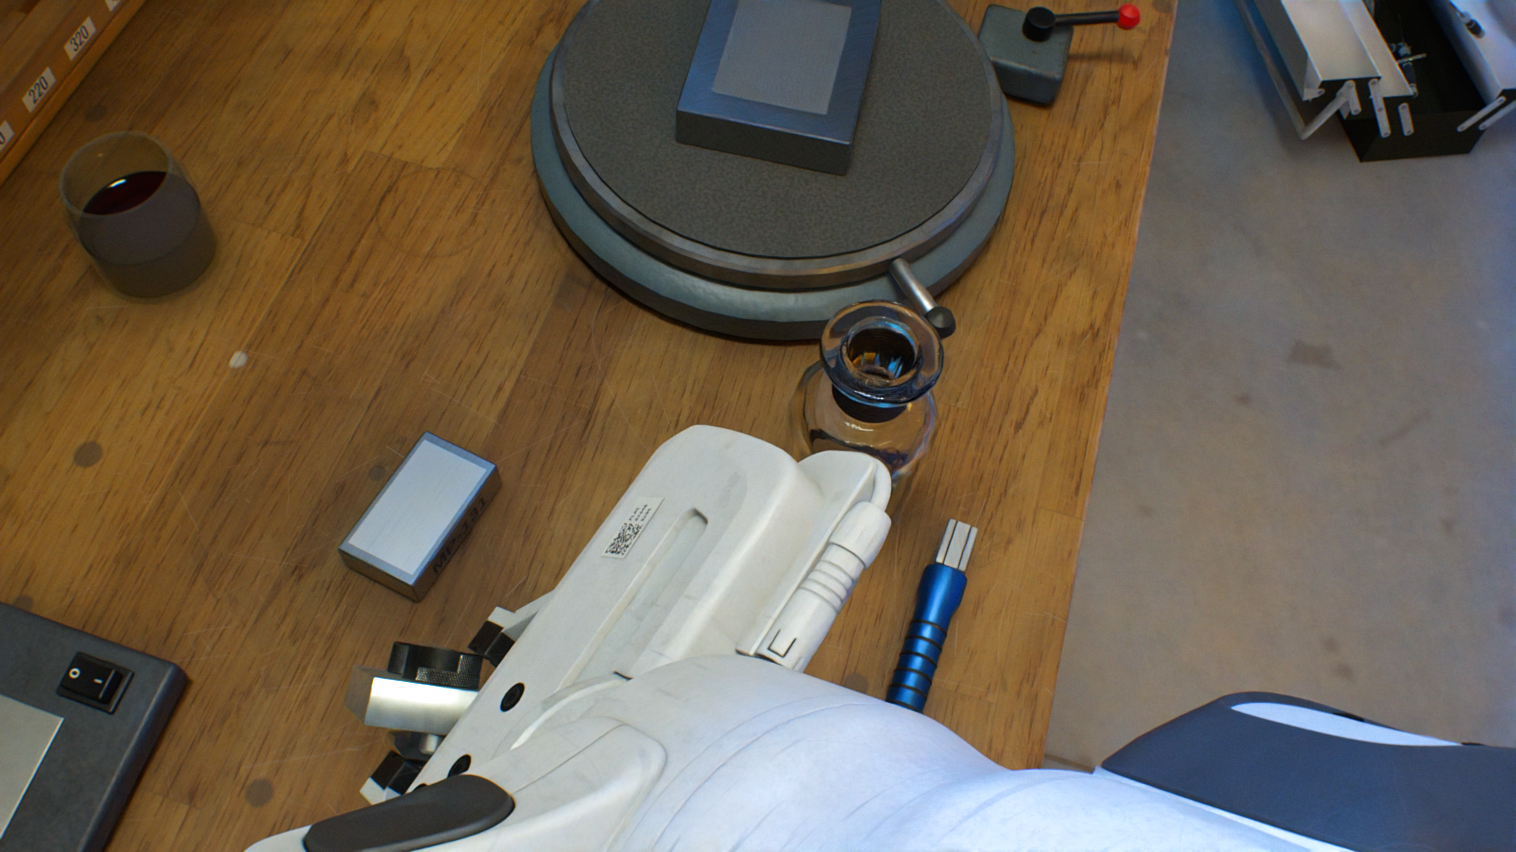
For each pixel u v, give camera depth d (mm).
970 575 585
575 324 637
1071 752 1417
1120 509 1575
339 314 629
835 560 274
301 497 579
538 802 194
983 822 154
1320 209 1849
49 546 557
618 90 648
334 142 683
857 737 191
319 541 569
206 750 519
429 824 194
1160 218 1815
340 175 672
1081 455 622
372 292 637
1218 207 1834
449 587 563
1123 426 1636
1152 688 1462
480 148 688
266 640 544
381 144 684
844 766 184
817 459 309
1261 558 1556
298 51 714
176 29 716
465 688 344
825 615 270
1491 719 1473
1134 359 1689
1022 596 582
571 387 618
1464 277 1809
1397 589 1549
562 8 746
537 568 570
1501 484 1638
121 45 707
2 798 481
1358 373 1707
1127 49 766
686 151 632
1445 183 1899
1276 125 1927
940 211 628
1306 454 1636
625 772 194
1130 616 1504
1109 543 1550
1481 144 1950
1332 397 1684
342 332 624
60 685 504
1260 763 181
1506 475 1645
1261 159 1889
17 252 633
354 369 614
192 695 530
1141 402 1656
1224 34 2019
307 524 572
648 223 611
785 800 180
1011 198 700
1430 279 1801
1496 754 180
